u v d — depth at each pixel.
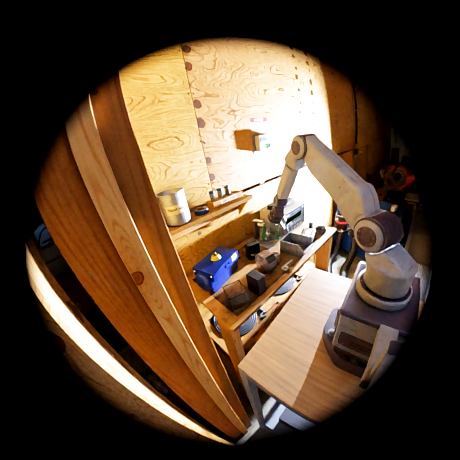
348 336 0.375
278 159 1.184
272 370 0.466
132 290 0.287
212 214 0.772
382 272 0.316
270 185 1.200
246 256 0.983
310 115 1.310
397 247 0.323
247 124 0.937
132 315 0.297
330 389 0.389
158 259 0.305
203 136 0.794
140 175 0.251
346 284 0.678
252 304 0.701
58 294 0.196
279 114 1.079
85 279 0.235
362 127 2.259
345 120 1.791
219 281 0.804
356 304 0.361
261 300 0.710
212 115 0.791
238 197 0.894
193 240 0.910
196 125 0.757
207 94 0.744
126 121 0.218
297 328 0.564
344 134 1.846
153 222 0.283
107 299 0.263
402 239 1.829
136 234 0.253
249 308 0.686
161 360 0.365
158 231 0.292
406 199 2.330
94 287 0.246
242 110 0.890
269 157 1.121
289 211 1.059
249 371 0.475
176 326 0.346
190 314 0.386
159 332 0.344
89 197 0.216
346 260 1.985
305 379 0.427
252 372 0.471
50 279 0.190
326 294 0.659
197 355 0.411
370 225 0.326
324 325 0.552
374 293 0.347
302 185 1.478
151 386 0.350
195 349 0.401
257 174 1.089
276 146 1.138
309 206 1.660
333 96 1.498
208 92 0.744
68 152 0.185
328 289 0.677
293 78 1.077
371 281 0.346
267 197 1.212
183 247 0.882
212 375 0.509
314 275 0.760
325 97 1.403
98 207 0.212
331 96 1.472
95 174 0.200
